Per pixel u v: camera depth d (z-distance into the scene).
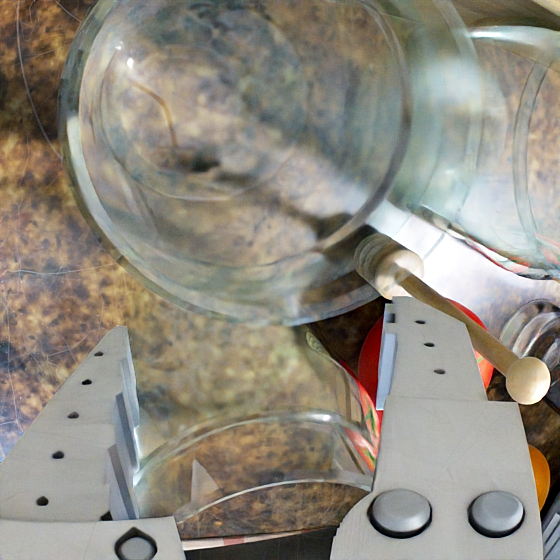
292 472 0.252
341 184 0.209
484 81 0.207
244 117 0.191
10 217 0.183
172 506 0.243
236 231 0.205
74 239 0.192
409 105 0.204
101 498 0.061
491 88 0.209
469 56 0.202
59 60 0.168
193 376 0.222
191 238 0.202
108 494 0.062
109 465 0.070
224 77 0.185
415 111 0.205
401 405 0.062
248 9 0.177
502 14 0.139
